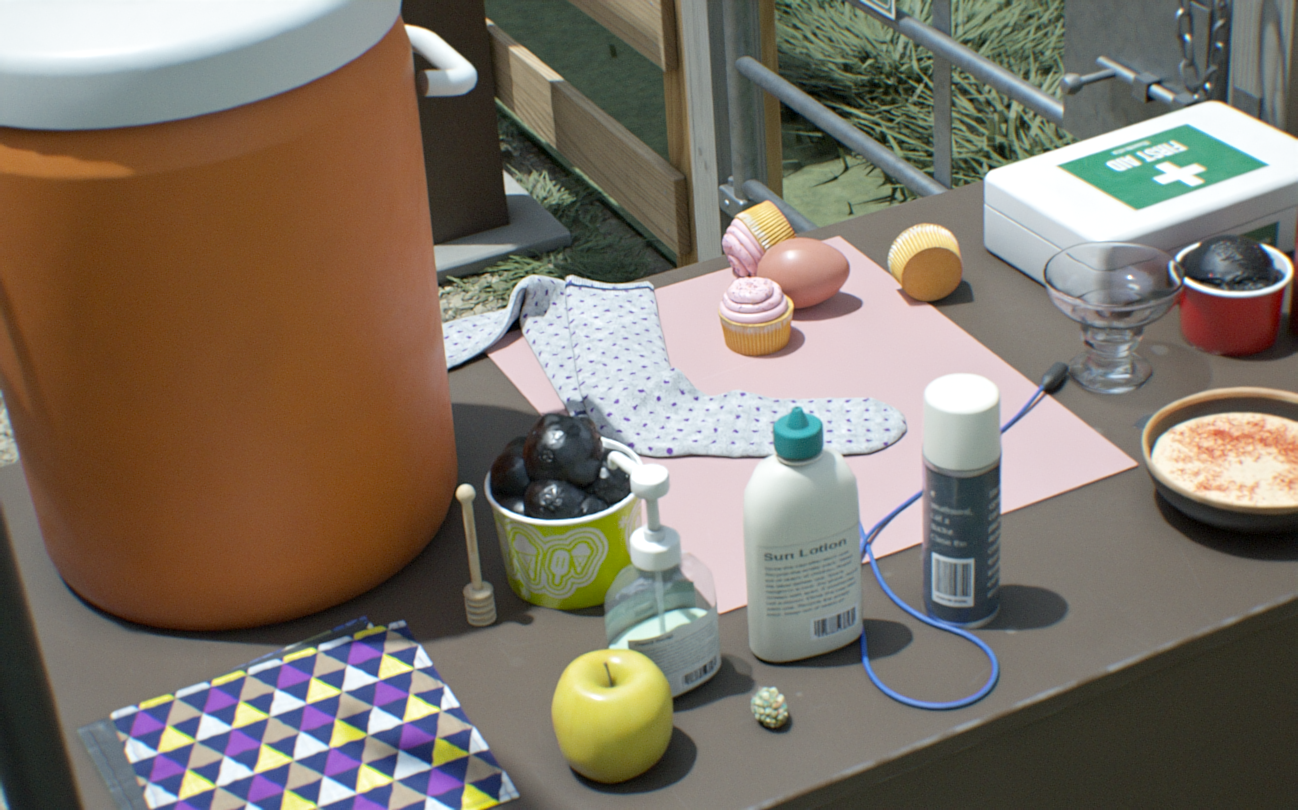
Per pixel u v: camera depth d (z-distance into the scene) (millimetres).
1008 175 1893
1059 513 1582
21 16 1342
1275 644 1508
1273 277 1741
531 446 1497
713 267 1947
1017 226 1876
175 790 1385
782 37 4584
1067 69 2407
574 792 1363
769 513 1393
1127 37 2285
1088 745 1466
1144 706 1474
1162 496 1591
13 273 1403
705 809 1340
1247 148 1907
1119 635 1455
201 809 1368
